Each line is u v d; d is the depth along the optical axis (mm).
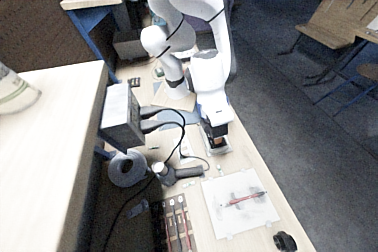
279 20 3700
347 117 1745
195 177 568
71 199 132
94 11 627
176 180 541
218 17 314
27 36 398
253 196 466
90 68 260
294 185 1312
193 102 798
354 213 1164
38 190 134
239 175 553
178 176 502
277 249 428
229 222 465
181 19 492
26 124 185
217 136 388
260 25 3563
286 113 1828
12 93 184
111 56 1102
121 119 217
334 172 1364
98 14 639
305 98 1972
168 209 500
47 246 108
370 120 1702
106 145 677
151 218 491
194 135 687
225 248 435
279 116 1804
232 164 592
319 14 2072
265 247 432
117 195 541
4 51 331
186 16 3038
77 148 159
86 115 189
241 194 513
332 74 2260
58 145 163
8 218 121
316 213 1176
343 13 1811
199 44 3099
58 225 116
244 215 474
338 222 1134
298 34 3163
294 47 2607
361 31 1425
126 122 215
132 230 473
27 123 186
